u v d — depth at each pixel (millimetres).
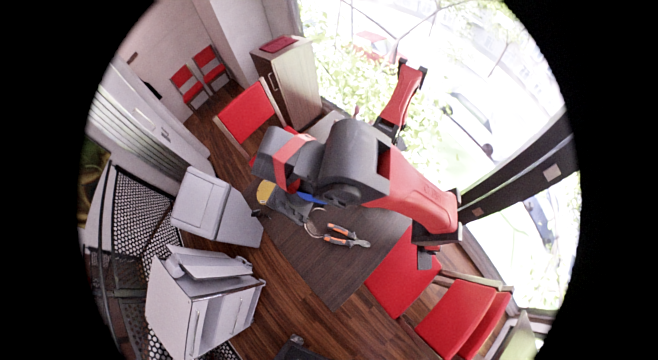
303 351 914
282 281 1284
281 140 167
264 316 1190
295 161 173
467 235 1112
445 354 337
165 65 1266
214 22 976
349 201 168
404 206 188
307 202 256
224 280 876
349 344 1066
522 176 447
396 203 177
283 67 1002
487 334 313
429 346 433
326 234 628
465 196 926
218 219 836
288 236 660
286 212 289
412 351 971
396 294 763
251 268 1244
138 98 589
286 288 1263
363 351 1032
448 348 349
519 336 313
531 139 336
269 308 1212
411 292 756
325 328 1131
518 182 484
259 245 1379
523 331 314
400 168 166
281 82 1096
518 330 333
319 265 614
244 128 952
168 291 476
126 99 430
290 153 161
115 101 314
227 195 889
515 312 756
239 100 811
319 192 170
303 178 178
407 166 173
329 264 612
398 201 168
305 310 1193
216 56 1816
